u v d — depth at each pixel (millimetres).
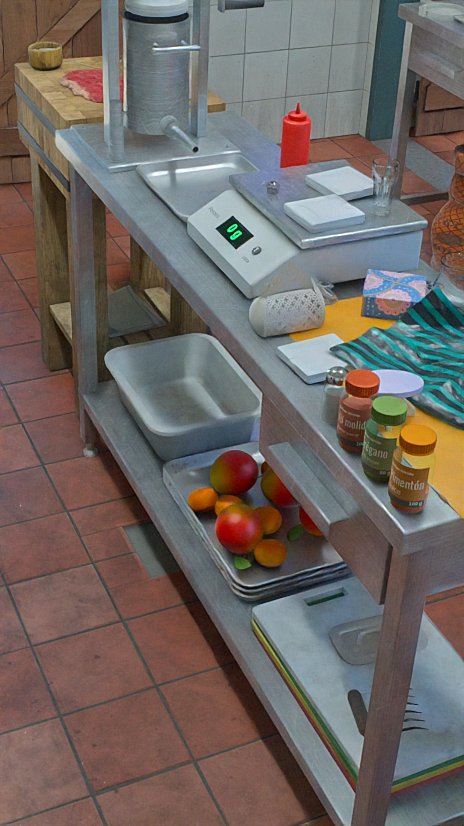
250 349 1797
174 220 2185
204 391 2936
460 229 3760
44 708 2311
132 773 2188
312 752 1996
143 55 2331
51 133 2737
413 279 1926
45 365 3398
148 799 2141
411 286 1897
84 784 2162
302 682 2050
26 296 3746
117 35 2319
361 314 1895
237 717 2312
